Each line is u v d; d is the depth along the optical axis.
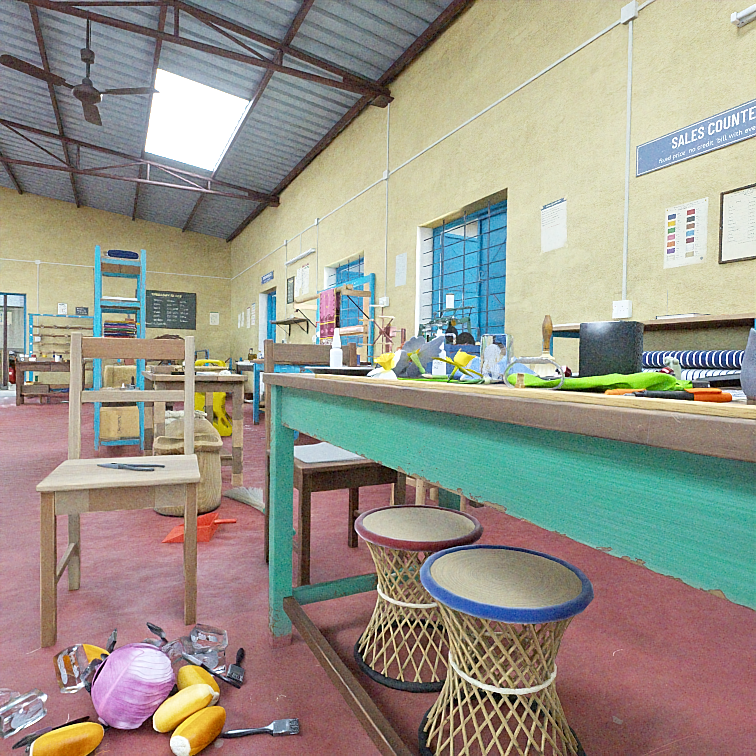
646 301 2.633
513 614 0.897
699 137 2.386
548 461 0.547
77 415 1.771
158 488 1.512
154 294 11.245
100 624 1.541
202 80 5.466
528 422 0.526
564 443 0.528
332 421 1.086
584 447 0.505
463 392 0.633
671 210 2.514
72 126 6.949
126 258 4.322
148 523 2.502
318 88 5.358
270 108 5.891
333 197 6.404
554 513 0.539
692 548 0.410
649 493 0.444
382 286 5.226
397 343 4.945
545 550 2.231
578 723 1.149
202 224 10.929
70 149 7.745
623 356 0.905
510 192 3.543
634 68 2.696
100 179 8.905
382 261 5.228
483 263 4.160
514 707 0.966
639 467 0.452
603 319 2.865
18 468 3.674
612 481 0.477
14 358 15.082
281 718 1.150
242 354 10.881
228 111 6.142
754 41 2.185
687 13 2.443
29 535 2.298
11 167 8.866
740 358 1.927
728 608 1.713
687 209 2.444
